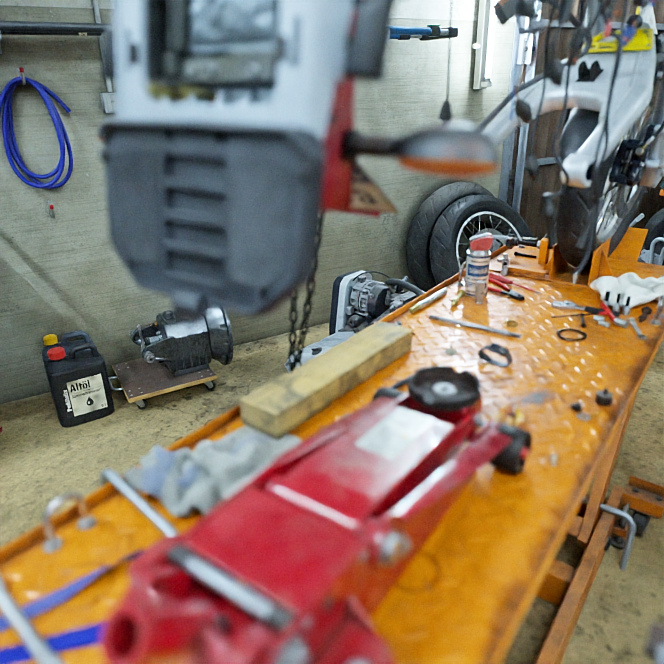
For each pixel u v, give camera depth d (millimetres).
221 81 593
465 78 2804
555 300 1599
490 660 620
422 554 760
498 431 896
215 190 604
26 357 2206
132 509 854
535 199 3353
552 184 3373
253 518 622
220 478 840
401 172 2800
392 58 2567
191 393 2258
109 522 830
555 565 1306
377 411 856
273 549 581
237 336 2646
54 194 2066
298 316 2780
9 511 1655
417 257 2871
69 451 1920
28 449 1936
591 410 1074
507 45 2866
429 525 739
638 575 1391
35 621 679
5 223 2018
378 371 1237
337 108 627
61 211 2096
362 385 1182
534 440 990
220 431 1039
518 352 1305
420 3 2544
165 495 839
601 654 1204
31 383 2249
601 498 1406
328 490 666
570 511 828
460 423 847
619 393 1128
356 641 557
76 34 1843
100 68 2005
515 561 745
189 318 648
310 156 536
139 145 651
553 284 1720
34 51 1893
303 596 527
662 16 3360
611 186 1841
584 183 1176
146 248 677
